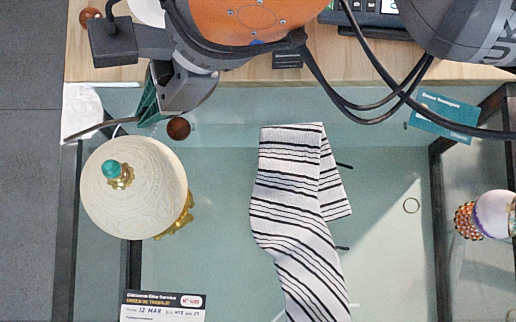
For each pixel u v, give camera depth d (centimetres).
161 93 64.5
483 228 65.8
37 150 172.0
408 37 77.8
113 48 54.6
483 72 78.8
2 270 165.7
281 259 73.6
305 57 50.3
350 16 60.0
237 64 55.8
